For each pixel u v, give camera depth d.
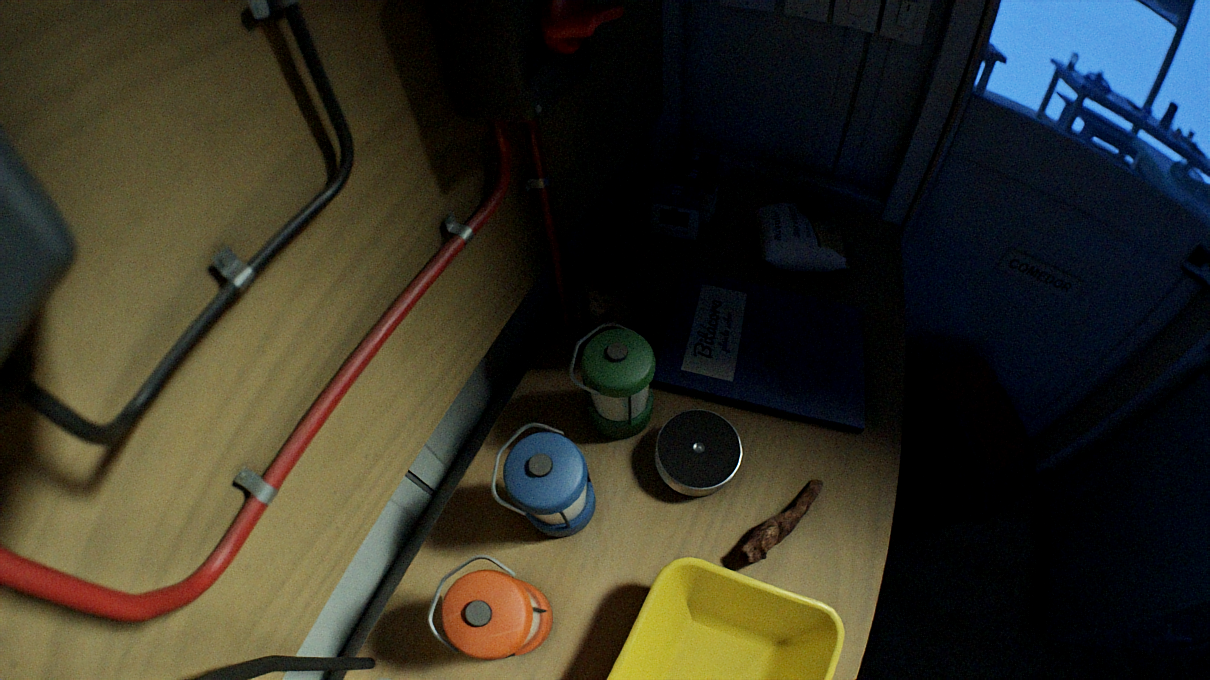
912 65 0.579
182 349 0.167
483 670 0.386
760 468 0.493
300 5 0.172
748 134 0.865
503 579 0.337
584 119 0.521
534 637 0.374
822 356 0.559
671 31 0.715
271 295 0.227
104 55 0.095
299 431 0.254
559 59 0.295
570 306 0.612
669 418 0.547
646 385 0.452
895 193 0.744
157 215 0.148
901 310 0.606
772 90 0.762
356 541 0.356
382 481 0.374
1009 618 0.870
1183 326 0.476
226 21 0.141
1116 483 0.692
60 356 0.115
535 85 0.281
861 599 0.382
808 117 0.768
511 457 0.403
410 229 0.322
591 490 0.464
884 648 0.939
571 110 0.485
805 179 0.834
